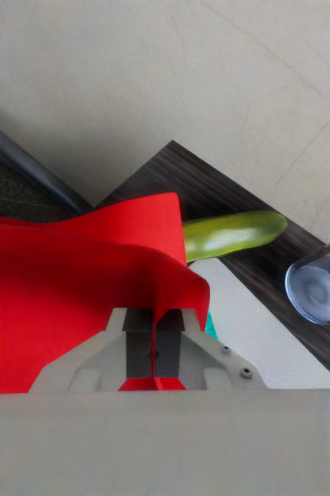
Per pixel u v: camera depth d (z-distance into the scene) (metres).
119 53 0.311
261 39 0.215
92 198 0.719
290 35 0.203
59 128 0.539
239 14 0.212
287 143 0.266
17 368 0.127
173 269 0.091
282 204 0.328
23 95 0.530
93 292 0.106
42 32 0.365
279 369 0.197
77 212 0.323
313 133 0.244
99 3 0.280
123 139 0.431
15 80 0.505
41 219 0.974
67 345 0.117
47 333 0.118
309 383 0.197
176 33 0.253
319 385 0.197
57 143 0.598
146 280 0.093
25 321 0.119
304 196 0.300
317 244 0.259
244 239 0.206
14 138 0.748
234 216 0.211
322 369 0.203
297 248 0.252
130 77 0.327
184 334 0.075
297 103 0.233
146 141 0.399
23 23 0.375
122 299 0.104
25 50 0.418
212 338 0.073
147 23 0.264
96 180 0.616
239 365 0.061
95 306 0.108
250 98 0.255
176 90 0.300
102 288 0.105
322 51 0.198
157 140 0.382
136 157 0.447
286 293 0.229
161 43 0.270
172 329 0.077
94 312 0.109
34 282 0.113
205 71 0.263
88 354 0.063
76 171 0.649
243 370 0.058
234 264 0.232
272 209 0.267
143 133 0.390
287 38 0.205
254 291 0.224
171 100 0.314
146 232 0.193
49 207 1.002
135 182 0.250
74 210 0.323
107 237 0.196
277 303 0.223
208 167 0.276
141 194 0.246
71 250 0.110
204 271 0.220
